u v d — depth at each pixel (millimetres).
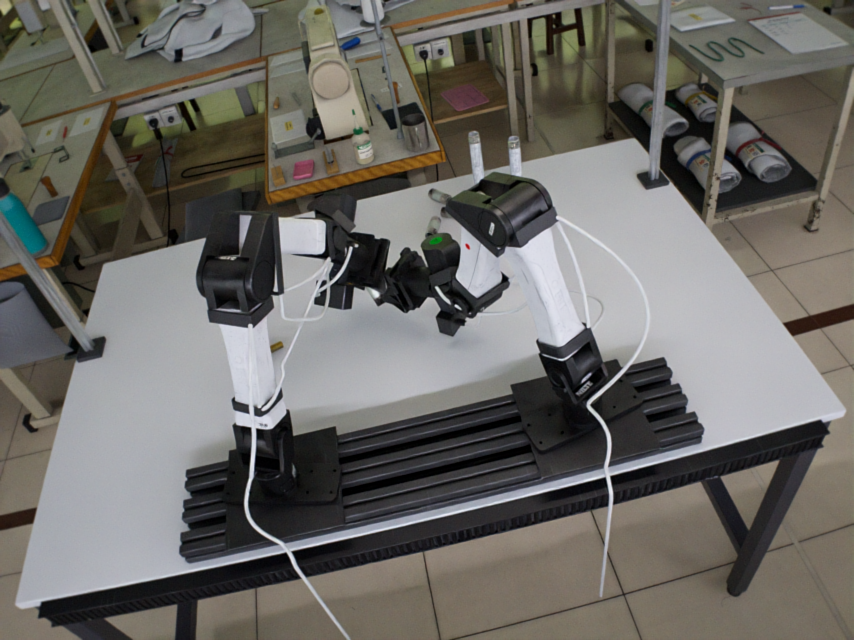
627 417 1078
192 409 1310
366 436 1150
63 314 1393
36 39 3630
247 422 988
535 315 989
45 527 1162
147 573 1067
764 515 1356
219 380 1354
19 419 2526
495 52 3556
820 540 1702
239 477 1108
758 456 1059
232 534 1044
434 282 1164
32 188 2265
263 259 899
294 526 1037
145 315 1543
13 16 6058
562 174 1665
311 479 1083
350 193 2002
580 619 1679
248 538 1034
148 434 1282
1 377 2246
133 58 3031
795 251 2478
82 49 2664
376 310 1424
